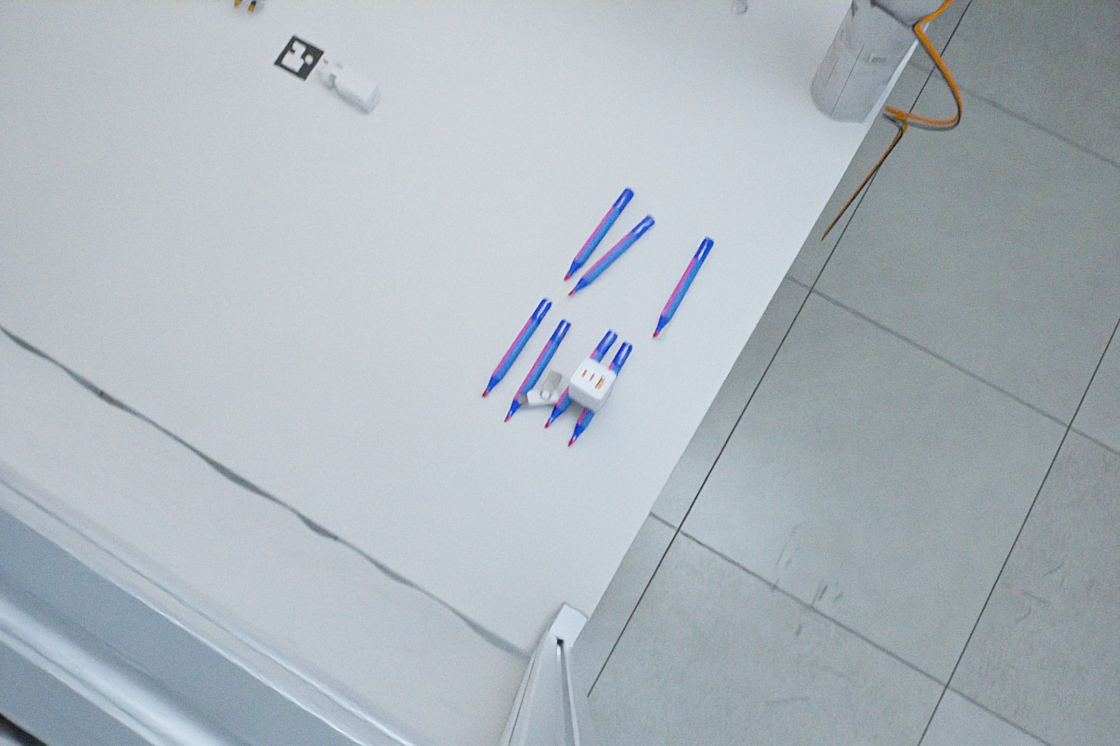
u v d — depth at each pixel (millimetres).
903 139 2249
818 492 2064
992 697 1965
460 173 1279
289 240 1259
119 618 216
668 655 1989
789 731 1954
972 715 1958
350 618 655
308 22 1332
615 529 1170
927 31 2313
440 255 1253
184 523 644
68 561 219
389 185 1276
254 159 1286
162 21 1335
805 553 2034
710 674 1980
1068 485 2062
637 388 1210
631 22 1328
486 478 1186
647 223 1244
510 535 1169
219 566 576
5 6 1342
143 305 1241
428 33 1327
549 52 1319
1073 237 2191
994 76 2284
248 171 1282
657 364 1217
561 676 754
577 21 1329
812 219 1260
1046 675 1974
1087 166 2230
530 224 1262
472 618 1148
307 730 210
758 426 2097
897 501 2058
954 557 2030
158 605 217
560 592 1154
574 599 1152
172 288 1246
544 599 1152
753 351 2136
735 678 1978
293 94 1308
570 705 523
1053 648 1986
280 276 1248
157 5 1341
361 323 1233
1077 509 2050
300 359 1223
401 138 1291
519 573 1159
